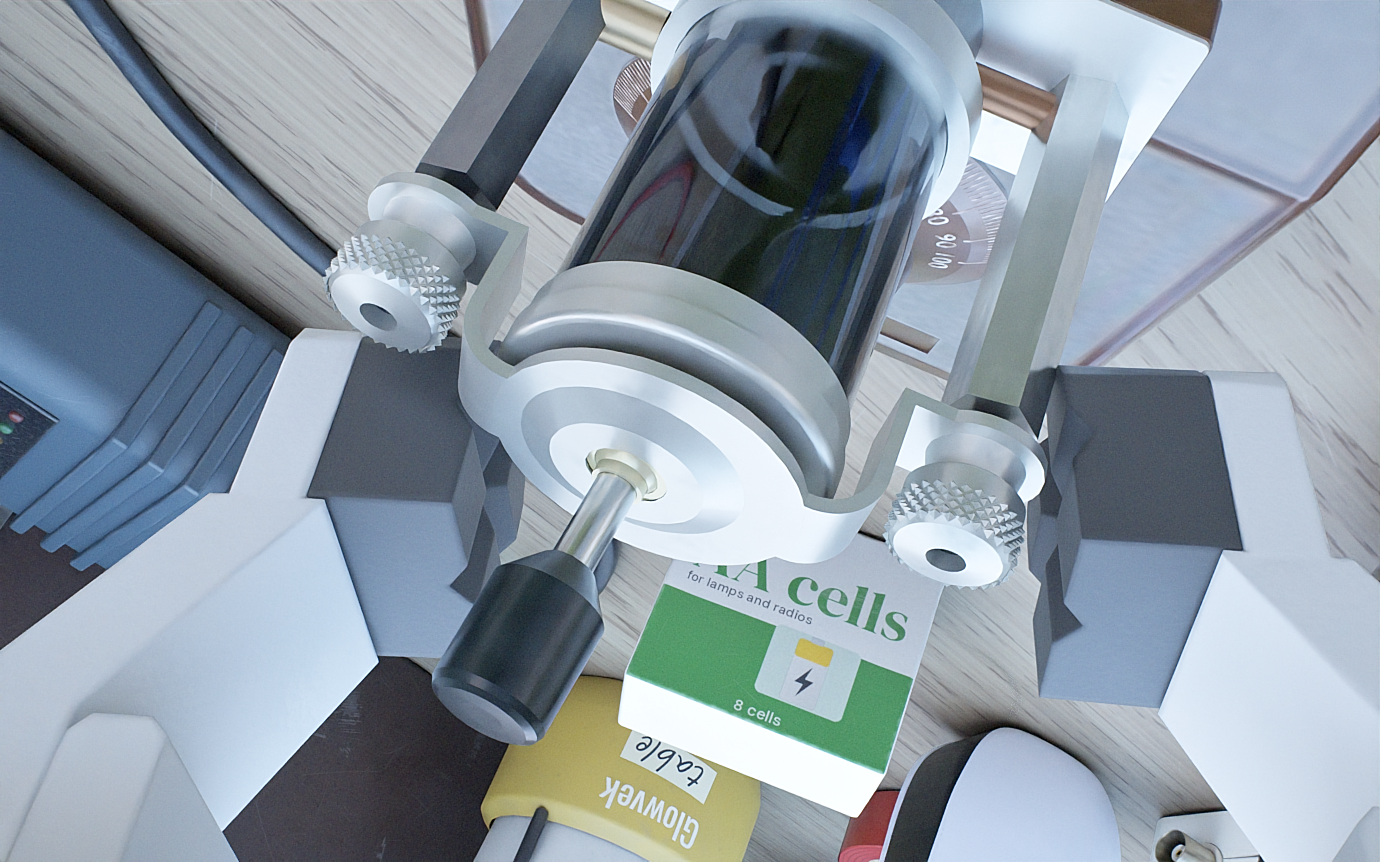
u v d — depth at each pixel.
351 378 0.098
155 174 0.322
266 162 0.303
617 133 0.189
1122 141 0.115
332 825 0.486
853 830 0.455
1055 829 0.365
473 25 0.176
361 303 0.092
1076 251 0.103
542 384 0.087
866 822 0.451
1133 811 0.404
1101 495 0.089
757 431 0.083
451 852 0.511
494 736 0.083
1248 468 0.090
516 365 0.088
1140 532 0.087
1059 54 0.111
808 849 0.528
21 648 0.082
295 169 0.301
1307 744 0.084
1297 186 0.136
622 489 0.089
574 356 0.084
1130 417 0.093
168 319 0.328
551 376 0.086
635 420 0.086
